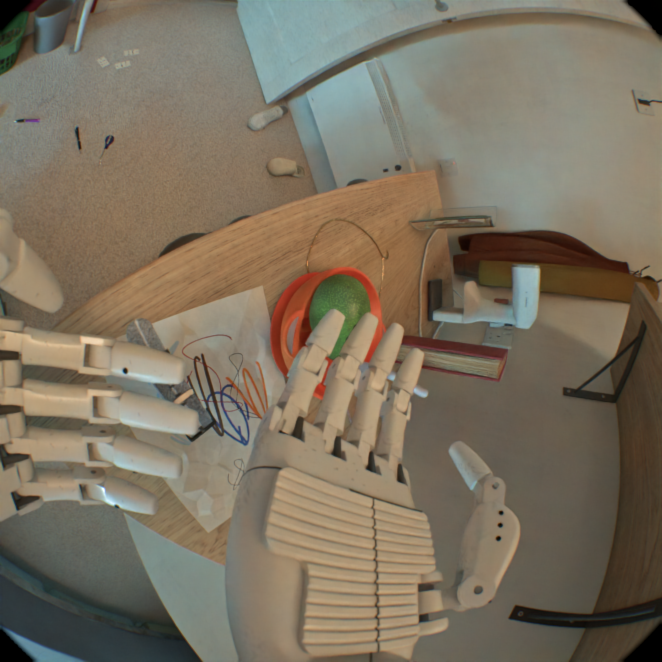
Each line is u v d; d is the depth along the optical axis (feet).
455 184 3.181
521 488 1.002
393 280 1.510
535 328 2.010
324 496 0.232
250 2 1.939
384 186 1.345
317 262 1.016
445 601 0.177
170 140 2.477
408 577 0.188
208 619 0.721
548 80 1.364
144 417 0.258
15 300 1.382
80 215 1.873
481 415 1.531
